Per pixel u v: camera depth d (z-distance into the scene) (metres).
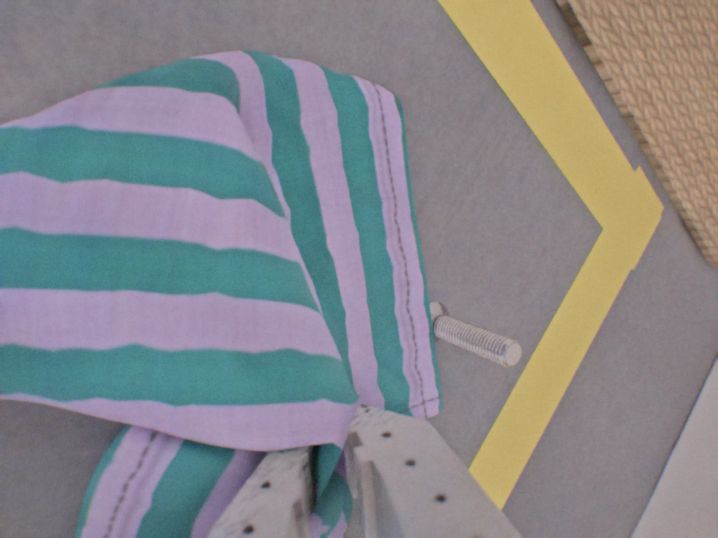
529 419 0.201
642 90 0.200
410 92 0.149
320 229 0.138
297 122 0.127
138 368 0.088
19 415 0.109
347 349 0.146
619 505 0.248
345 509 0.131
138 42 0.110
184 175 0.095
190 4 0.114
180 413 0.090
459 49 0.156
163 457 0.095
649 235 0.225
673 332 0.250
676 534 0.246
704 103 0.225
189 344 0.090
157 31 0.112
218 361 0.090
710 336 0.271
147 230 0.092
